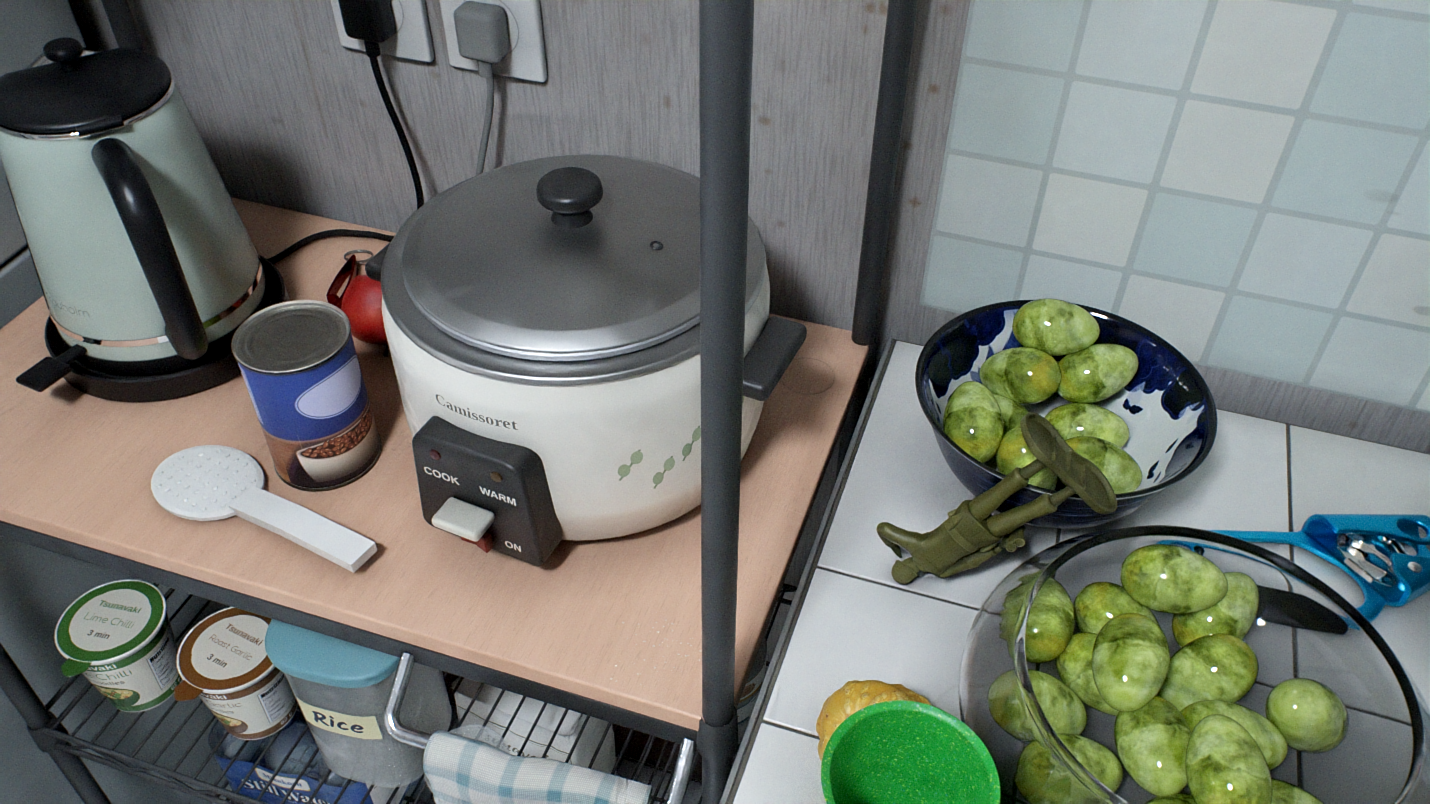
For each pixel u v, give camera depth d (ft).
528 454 2.300
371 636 2.491
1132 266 2.843
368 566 2.544
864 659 2.380
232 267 2.920
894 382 3.006
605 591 2.500
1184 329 2.911
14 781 3.693
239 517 2.644
